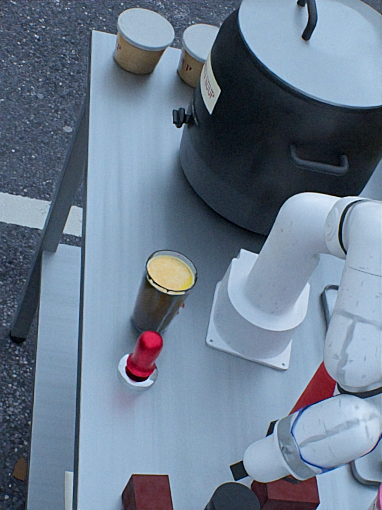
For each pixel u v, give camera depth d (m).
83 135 2.371
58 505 2.226
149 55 2.174
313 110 1.829
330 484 1.754
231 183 1.952
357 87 1.840
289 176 1.905
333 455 1.449
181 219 2.008
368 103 1.837
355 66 1.854
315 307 1.970
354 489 1.761
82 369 1.755
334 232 1.508
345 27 1.899
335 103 1.818
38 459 2.275
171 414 1.750
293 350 1.897
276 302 1.795
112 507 1.624
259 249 2.017
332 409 1.448
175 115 2.017
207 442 1.737
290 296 1.789
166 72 2.240
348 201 1.510
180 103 2.196
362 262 1.422
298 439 1.463
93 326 1.811
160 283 1.757
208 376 1.814
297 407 1.743
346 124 1.845
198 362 1.826
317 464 1.464
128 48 2.170
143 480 1.604
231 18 1.930
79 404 1.718
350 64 1.852
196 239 1.989
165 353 1.818
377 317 1.422
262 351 1.844
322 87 1.821
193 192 2.058
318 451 1.453
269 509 1.665
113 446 1.686
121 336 1.814
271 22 1.873
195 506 1.663
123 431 1.707
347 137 1.856
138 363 1.737
